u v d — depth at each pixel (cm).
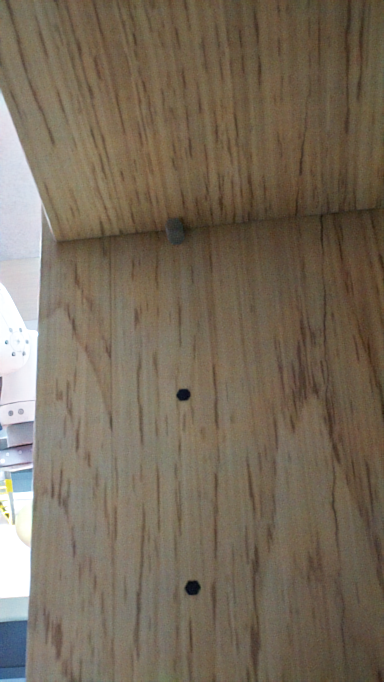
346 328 34.9
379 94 32.2
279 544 31.4
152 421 33.9
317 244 36.7
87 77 31.1
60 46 30.0
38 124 32.7
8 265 330.5
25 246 325.9
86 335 35.9
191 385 34.4
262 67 31.0
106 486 33.0
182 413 34.0
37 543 32.3
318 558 31.1
